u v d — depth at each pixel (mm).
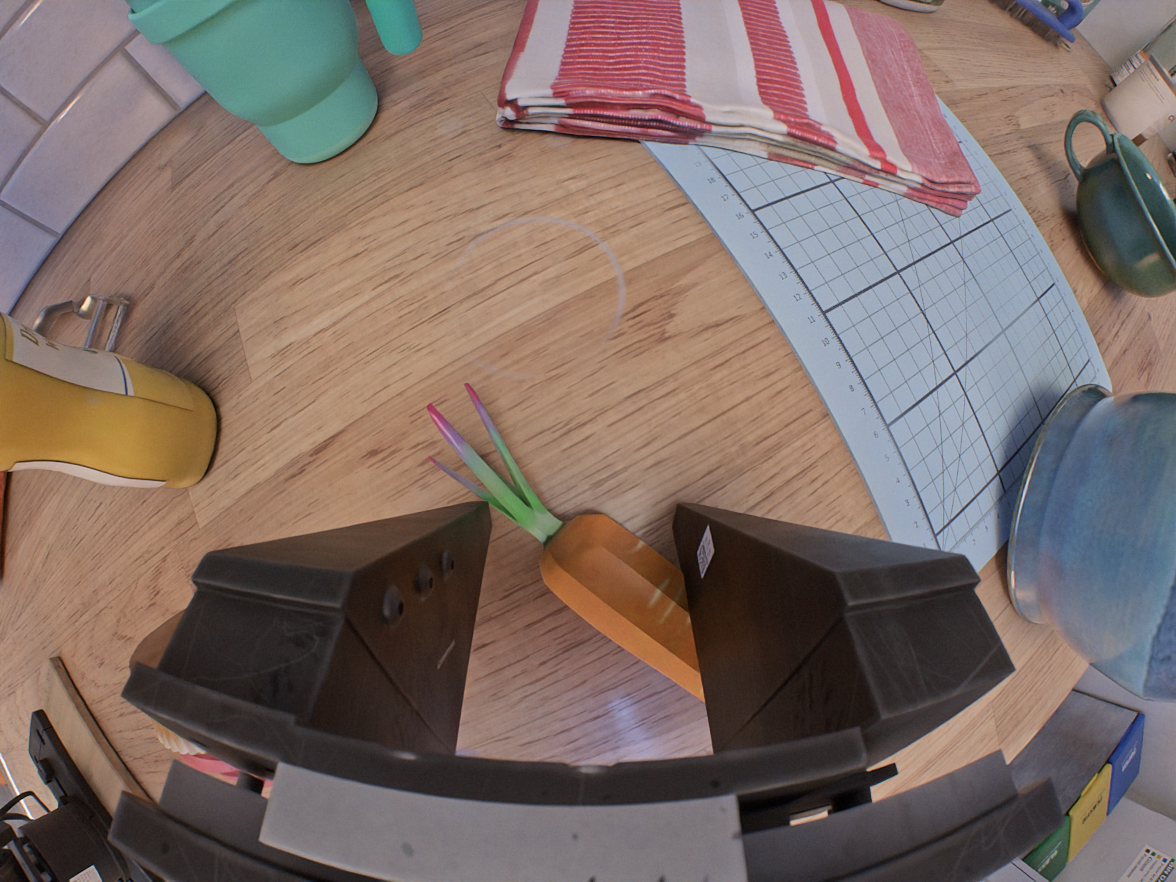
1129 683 64
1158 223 115
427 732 69
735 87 157
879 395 150
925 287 155
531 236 162
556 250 161
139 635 145
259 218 168
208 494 153
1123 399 91
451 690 87
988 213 161
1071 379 149
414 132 171
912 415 149
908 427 148
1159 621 53
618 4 163
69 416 81
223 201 171
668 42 159
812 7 163
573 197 164
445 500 151
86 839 90
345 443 154
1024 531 125
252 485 153
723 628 89
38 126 98
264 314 161
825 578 51
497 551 149
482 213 164
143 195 176
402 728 58
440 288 160
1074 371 150
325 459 153
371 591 53
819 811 66
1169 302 159
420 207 165
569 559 121
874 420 149
